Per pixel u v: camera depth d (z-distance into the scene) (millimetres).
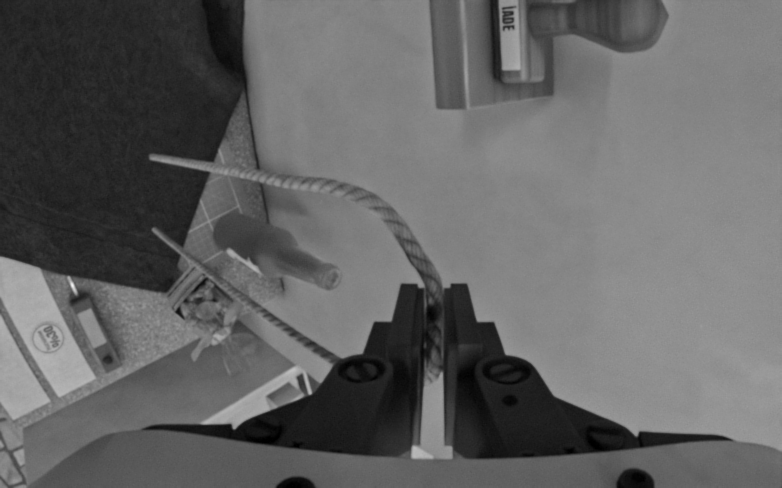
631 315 245
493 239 309
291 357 702
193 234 471
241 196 518
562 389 307
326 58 369
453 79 152
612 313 255
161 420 613
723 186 180
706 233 194
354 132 377
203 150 456
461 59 146
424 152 327
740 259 182
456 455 78
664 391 240
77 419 591
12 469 778
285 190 504
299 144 448
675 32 171
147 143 400
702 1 154
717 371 207
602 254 248
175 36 386
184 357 796
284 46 407
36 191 309
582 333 278
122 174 384
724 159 175
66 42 302
